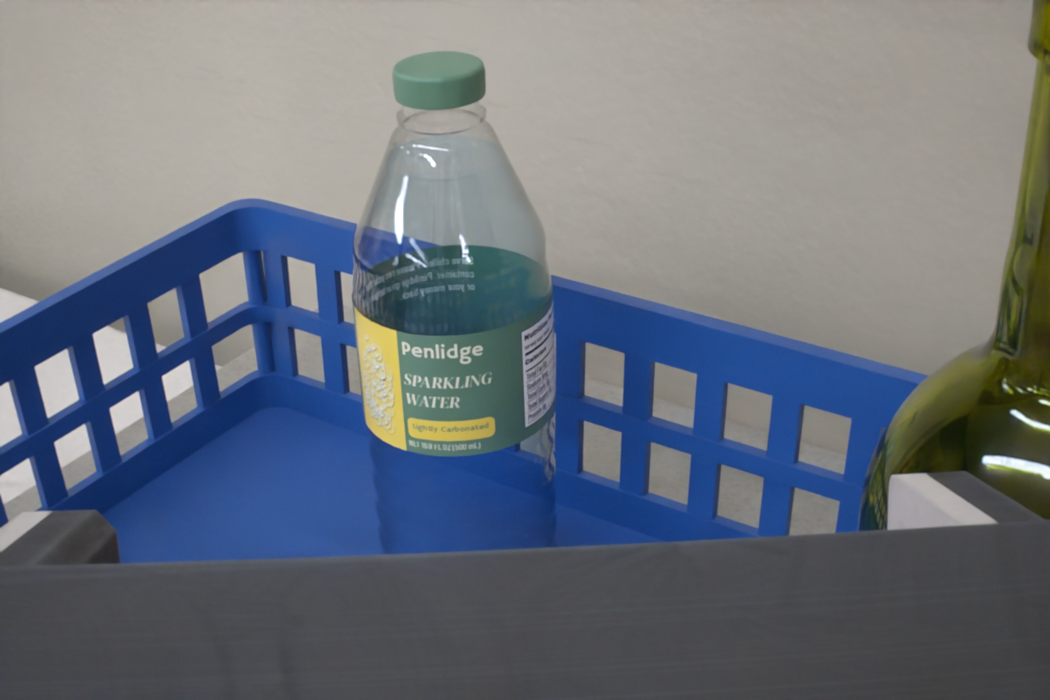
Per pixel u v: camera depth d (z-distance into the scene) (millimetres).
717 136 680
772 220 683
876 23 612
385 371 490
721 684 61
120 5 871
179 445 647
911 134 625
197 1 832
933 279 648
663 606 69
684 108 683
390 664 64
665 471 638
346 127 809
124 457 624
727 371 542
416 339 477
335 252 632
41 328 571
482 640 66
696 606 69
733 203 691
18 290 1063
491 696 61
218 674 63
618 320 561
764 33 644
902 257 652
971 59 595
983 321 643
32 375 573
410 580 73
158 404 633
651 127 698
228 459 650
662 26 671
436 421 491
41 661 65
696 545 77
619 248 739
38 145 975
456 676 63
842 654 63
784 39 640
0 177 1017
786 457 542
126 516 614
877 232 654
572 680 62
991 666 61
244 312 665
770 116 660
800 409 532
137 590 73
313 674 63
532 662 64
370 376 498
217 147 875
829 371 517
